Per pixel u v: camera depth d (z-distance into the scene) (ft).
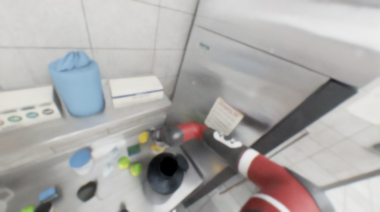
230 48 1.731
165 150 3.245
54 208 1.928
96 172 2.547
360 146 3.416
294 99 1.282
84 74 1.184
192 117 2.763
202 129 1.828
